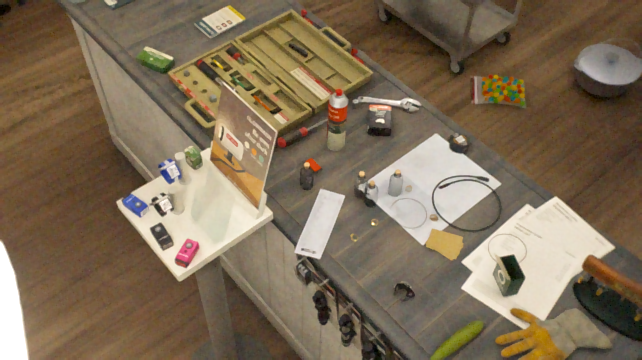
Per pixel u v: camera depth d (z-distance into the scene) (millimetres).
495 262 1836
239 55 2299
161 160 2744
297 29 2432
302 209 1939
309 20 2428
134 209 1633
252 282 2612
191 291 2749
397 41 3742
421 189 1989
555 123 3364
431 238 1872
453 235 1880
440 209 1944
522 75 3580
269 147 1520
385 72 2305
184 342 2612
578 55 3681
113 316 2677
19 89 3461
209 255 1583
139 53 2302
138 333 2634
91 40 2620
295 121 2116
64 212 2988
